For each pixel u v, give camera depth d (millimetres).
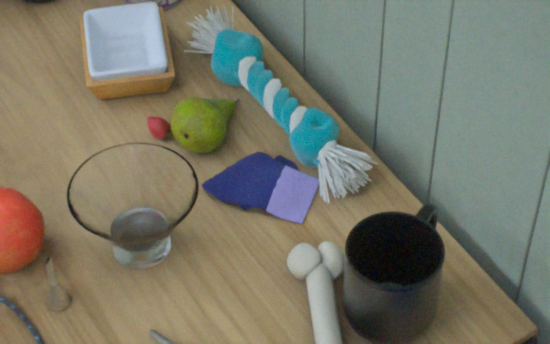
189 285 1152
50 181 1248
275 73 1355
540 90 990
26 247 1128
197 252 1179
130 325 1121
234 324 1119
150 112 1316
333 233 1193
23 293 1148
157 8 1361
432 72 1141
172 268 1166
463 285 1146
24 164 1264
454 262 1166
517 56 1000
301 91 1334
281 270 1162
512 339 1103
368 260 1115
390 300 1029
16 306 1138
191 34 1404
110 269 1167
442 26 1090
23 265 1144
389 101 1249
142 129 1298
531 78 995
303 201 1218
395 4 1152
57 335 1114
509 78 1025
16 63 1374
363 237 1082
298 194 1221
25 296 1146
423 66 1152
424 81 1163
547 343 1156
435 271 1027
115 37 1369
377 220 1076
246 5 1498
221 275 1159
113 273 1163
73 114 1315
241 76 1302
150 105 1323
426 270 1102
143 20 1372
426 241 1076
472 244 1212
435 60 1127
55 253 1181
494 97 1059
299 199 1218
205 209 1218
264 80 1283
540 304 1137
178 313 1129
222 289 1148
